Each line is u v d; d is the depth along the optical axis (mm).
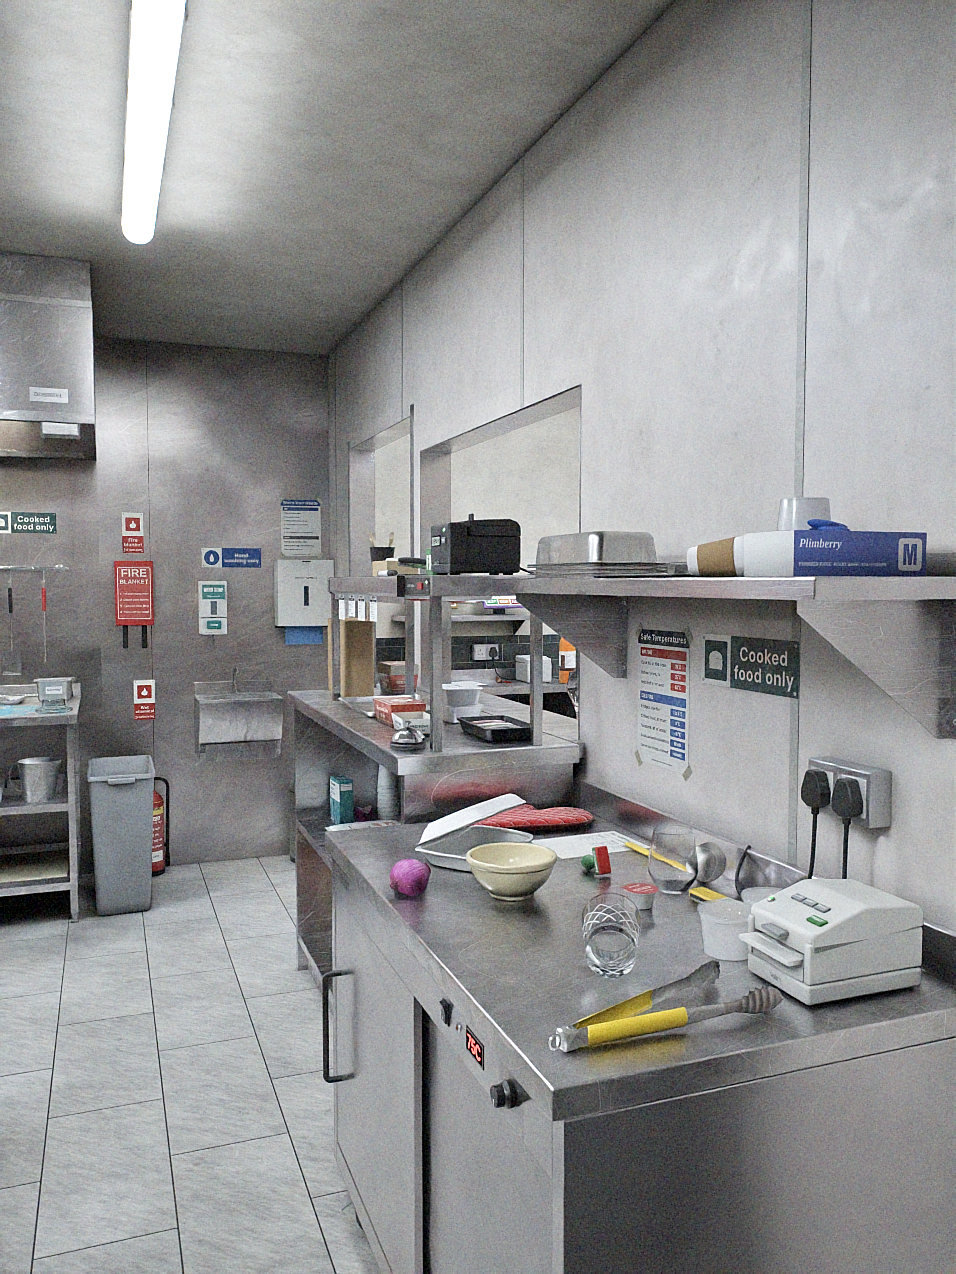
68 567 4843
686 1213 1154
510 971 1408
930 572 1439
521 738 2527
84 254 3620
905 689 1381
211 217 3253
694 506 2015
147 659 4997
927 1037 1272
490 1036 1254
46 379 3658
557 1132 1105
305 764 3674
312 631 5234
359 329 4581
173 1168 2458
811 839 1699
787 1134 1200
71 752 4186
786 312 1733
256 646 5186
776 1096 1191
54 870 4374
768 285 1778
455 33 2163
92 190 3029
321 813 3706
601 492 2390
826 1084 1217
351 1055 2070
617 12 2083
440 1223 1595
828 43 1620
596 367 2401
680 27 2027
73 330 3681
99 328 4674
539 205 2691
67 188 3014
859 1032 1232
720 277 1915
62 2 2047
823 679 1663
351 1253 2146
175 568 5021
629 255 2241
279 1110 2728
